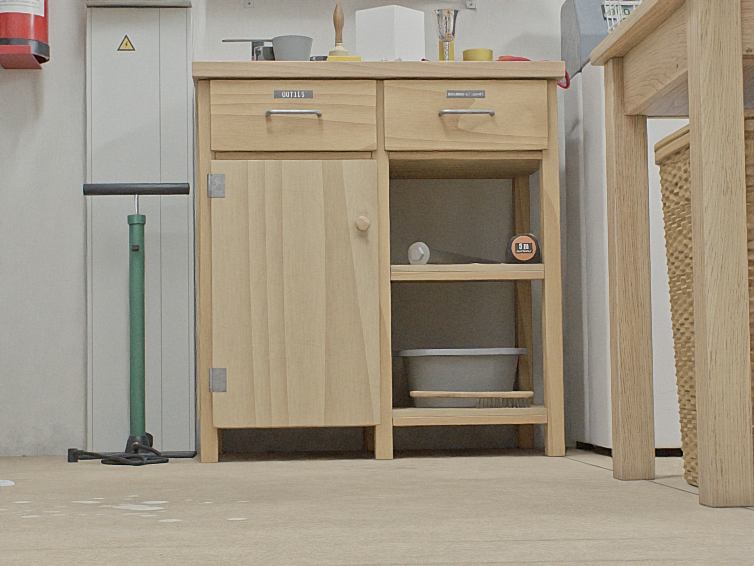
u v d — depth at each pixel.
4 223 3.646
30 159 3.659
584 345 3.461
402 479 2.670
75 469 3.082
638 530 1.780
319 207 3.263
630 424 2.575
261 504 2.202
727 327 2.066
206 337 3.248
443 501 2.211
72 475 2.898
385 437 3.263
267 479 2.717
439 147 3.289
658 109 2.550
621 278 2.587
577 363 3.528
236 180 3.254
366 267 3.263
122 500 2.306
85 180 3.665
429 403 3.389
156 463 3.234
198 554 1.604
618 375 2.579
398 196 3.718
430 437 3.691
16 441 3.620
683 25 2.233
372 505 2.161
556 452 3.288
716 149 2.078
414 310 3.705
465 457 3.316
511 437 3.705
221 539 1.745
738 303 2.068
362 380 3.249
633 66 2.536
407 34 3.455
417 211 3.719
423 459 3.263
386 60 3.311
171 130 3.622
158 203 3.610
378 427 3.263
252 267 3.246
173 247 3.607
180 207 3.613
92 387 3.575
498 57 3.755
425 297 3.709
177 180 3.616
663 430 3.206
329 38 3.727
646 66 2.450
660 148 2.467
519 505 2.129
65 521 1.986
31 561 1.563
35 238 3.649
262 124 3.264
